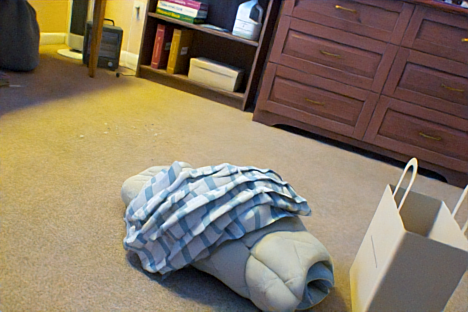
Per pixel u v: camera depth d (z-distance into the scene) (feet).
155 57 8.584
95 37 7.540
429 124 6.890
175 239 3.012
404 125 6.997
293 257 2.965
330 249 4.075
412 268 2.720
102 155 4.778
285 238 3.133
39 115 5.434
